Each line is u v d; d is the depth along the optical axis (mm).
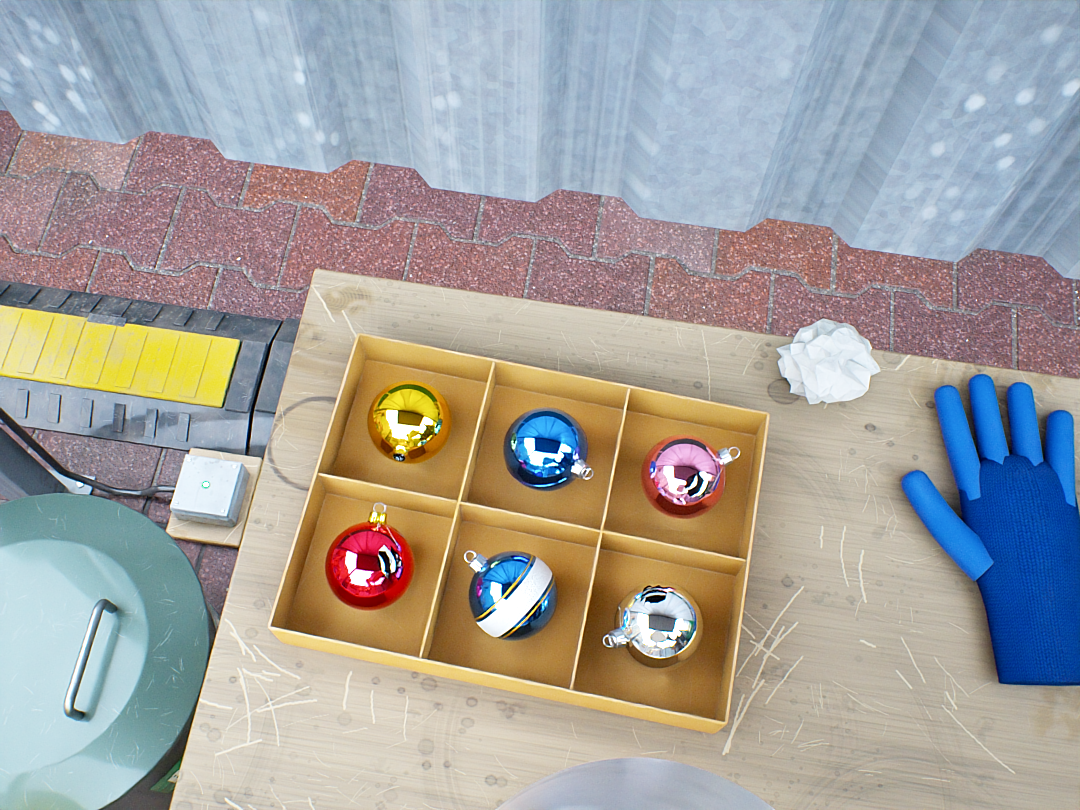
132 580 1204
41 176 1935
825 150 741
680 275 1893
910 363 877
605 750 755
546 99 720
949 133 686
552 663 773
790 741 761
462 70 699
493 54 682
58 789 1125
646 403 831
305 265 1880
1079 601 789
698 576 800
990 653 789
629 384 863
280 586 748
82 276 1859
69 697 1115
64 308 1801
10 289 1828
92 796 1128
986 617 799
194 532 1674
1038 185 741
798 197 792
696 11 625
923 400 864
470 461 792
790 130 717
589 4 652
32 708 1147
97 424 1742
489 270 1886
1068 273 802
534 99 714
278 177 1947
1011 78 636
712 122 709
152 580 1209
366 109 773
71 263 1869
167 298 1848
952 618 798
